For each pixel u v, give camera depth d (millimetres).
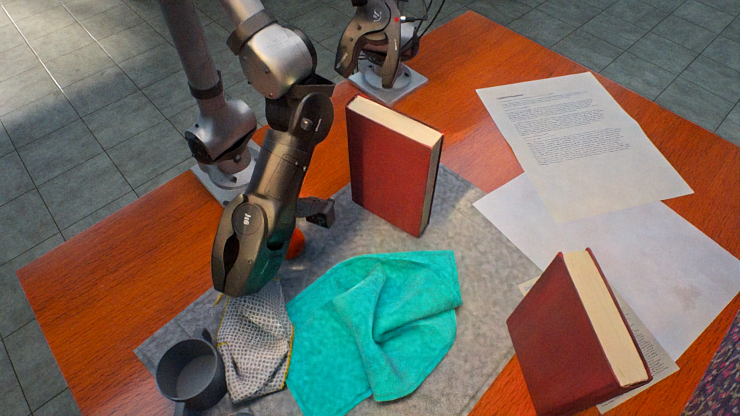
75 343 635
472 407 580
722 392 515
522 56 1075
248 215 517
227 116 707
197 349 598
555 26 2607
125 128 2061
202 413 575
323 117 540
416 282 656
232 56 2414
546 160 859
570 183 823
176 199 801
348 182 825
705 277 701
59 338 639
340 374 603
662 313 664
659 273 706
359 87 987
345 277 683
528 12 2704
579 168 846
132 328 650
